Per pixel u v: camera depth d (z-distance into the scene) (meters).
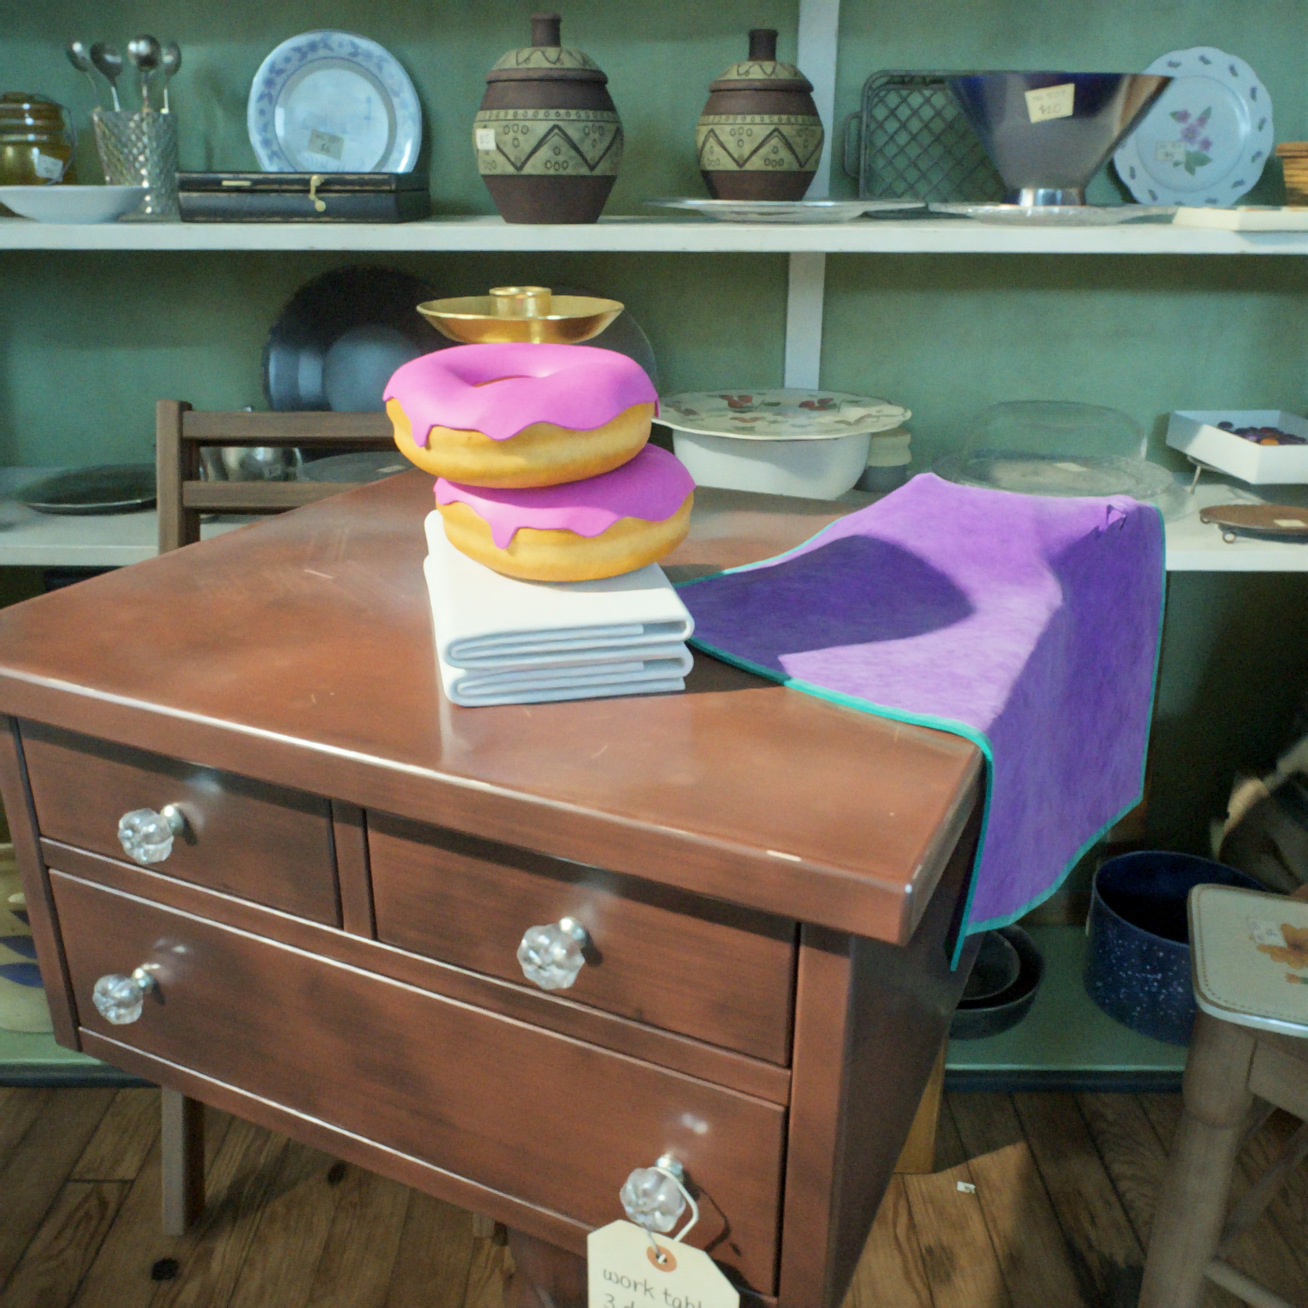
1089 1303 1.050
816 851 0.351
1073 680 0.584
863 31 1.248
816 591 0.538
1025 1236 1.116
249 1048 0.522
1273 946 0.784
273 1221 1.129
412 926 0.453
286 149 1.274
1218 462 1.232
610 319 0.631
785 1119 0.408
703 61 1.259
